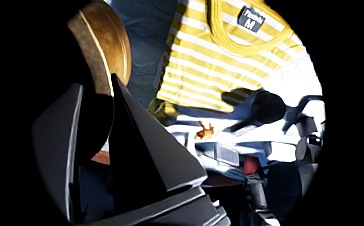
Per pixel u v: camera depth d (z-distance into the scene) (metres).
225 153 0.583
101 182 2.311
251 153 0.652
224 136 0.540
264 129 0.454
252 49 0.195
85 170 2.314
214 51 0.212
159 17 0.211
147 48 0.265
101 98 0.060
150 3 0.193
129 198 0.057
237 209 1.708
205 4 0.156
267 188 1.484
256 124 0.406
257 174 0.595
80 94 0.051
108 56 0.082
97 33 0.071
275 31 0.163
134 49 0.271
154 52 0.271
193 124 0.493
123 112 0.060
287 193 1.211
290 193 1.176
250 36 0.179
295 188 1.142
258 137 0.508
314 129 0.308
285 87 0.290
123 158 0.061
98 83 0.055
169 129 0.553
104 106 0.062
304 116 0.338
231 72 0.241
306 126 0.326
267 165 0.787
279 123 0.411
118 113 0.066
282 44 0.179
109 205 2.171
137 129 0.051
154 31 0.234
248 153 0.657
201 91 0.293
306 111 0.321
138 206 0.052
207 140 0.593
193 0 0.154
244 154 0.675
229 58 0.217
